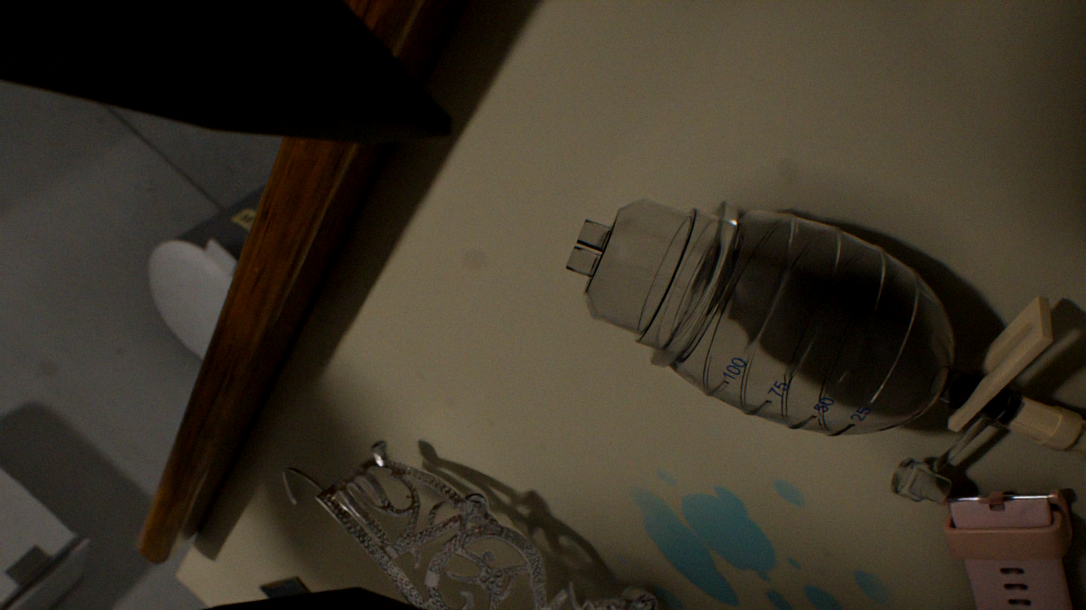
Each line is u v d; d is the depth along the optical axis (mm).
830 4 156
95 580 1289
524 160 214
